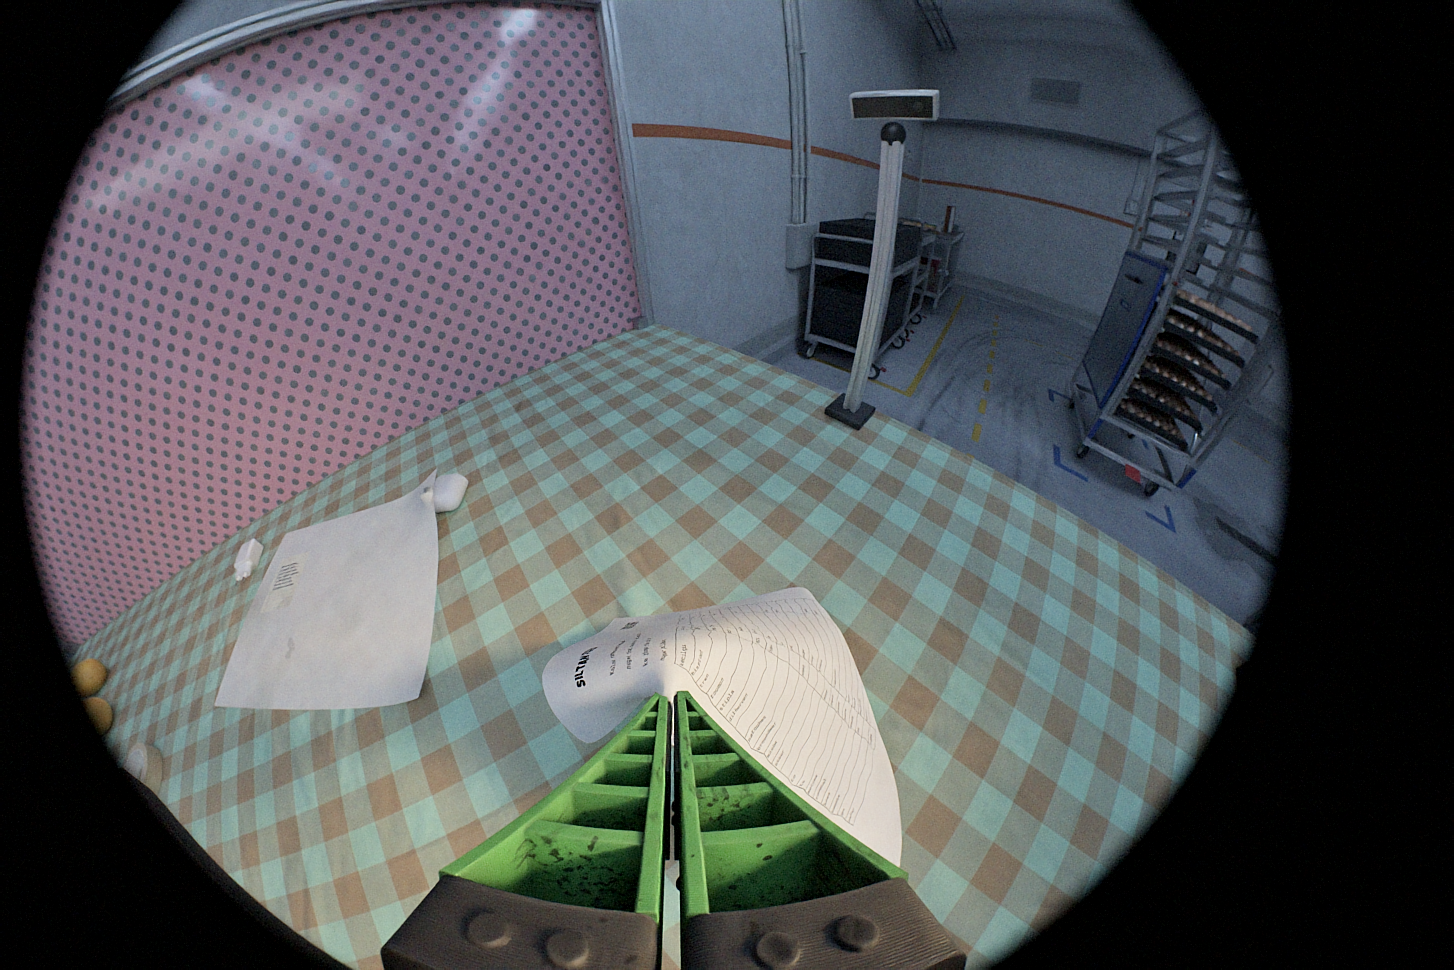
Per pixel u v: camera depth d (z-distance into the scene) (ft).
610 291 2.410
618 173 1.988
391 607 0.935
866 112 0.748
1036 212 7.440
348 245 1.248
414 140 1.198
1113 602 0.496
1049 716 0.386
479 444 1.673
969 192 9.223
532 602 0.956
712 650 0.396
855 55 4.877
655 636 0.446
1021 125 5.859
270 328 1.129
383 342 1.592
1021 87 4.983
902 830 0.343
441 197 1.442
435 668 0.773
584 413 1.775
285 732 0.510
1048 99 4.507
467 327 1.889
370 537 1.204
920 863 0.271
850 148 6.271
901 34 5.594
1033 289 8.926
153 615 0.672
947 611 0.717
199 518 1.051
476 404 2.031
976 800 0.328
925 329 8.784
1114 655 0.390
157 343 0.688
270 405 1.254
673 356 2.181
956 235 8.659
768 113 4.341
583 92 1.557
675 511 1.194
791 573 0.936
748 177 4.755
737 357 2.070
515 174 1.620
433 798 0.477
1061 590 0.615
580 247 2.105
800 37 3.838
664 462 1.404
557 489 1.350
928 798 0.377
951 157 8.986
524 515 1.254
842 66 4.809
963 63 5.936
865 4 4.204
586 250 2.142
